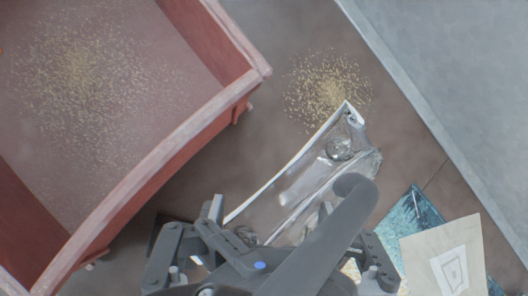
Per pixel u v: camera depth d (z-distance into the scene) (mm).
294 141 421
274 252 159
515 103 454
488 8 358
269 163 399
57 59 203
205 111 215
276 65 399
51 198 209
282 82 406
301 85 425
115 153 261
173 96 304
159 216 300
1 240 118
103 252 235
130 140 273
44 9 181
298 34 416
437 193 592
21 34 167
